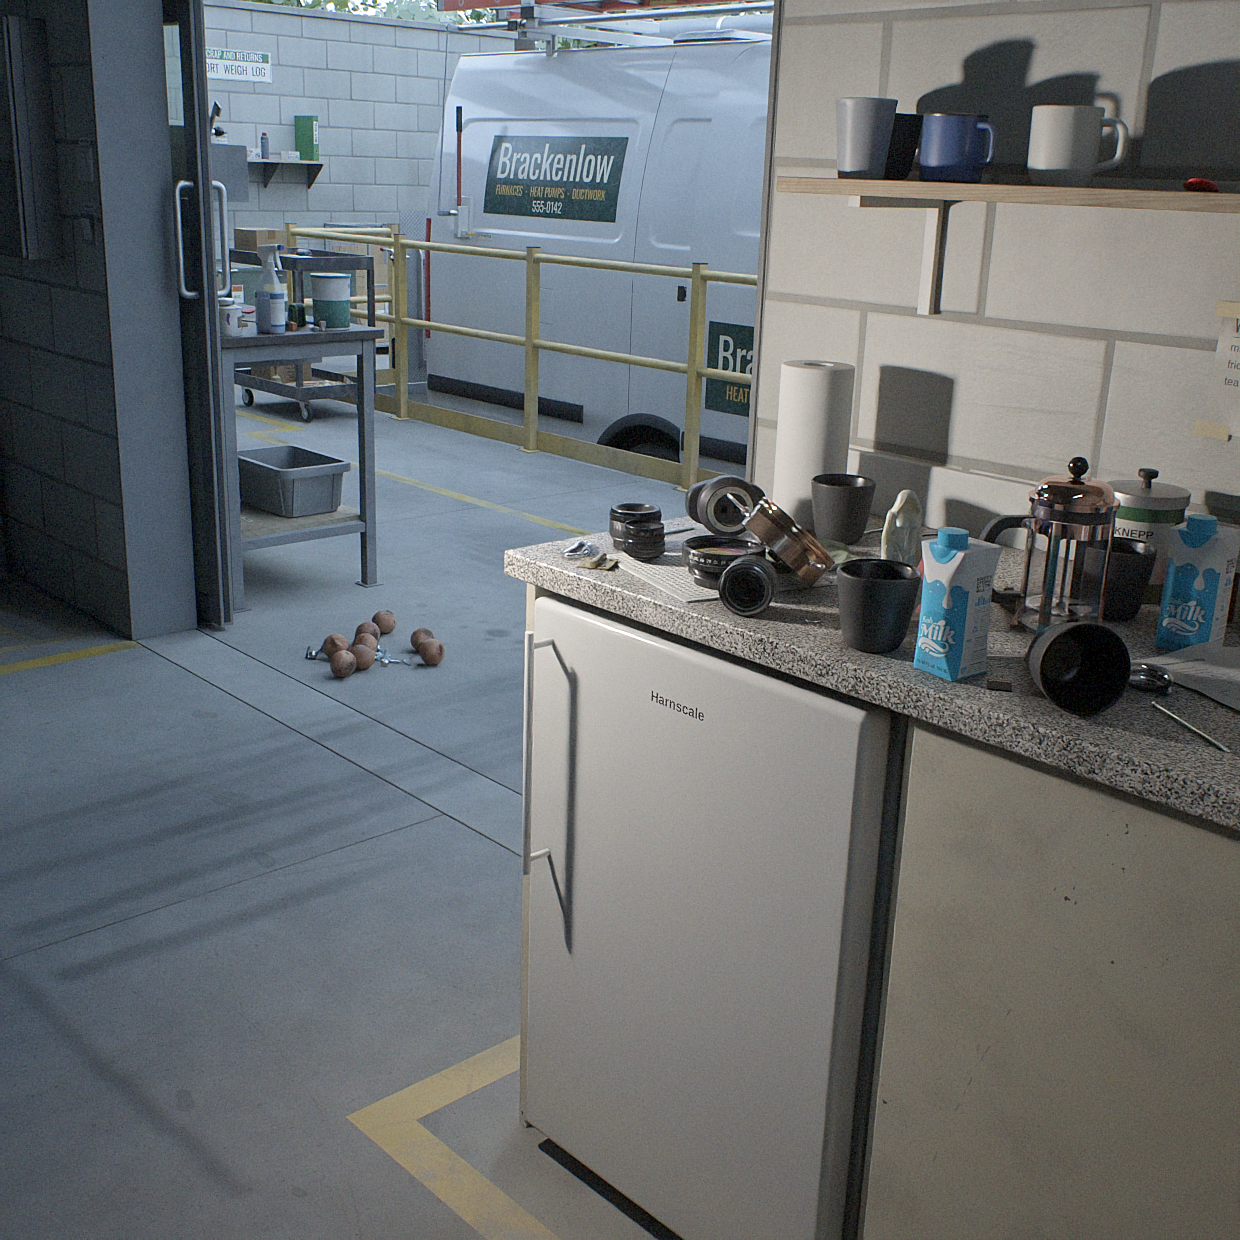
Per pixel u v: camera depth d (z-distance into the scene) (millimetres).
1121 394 1866
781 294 2250
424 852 3030
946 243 2016
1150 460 1853
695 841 1736
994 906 1442
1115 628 1653
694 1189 1857
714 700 1668
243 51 10097
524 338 7211
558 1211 2003
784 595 1735
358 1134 2146
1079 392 1910
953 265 2014
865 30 2051
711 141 6459
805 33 2127
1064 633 1362
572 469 6924
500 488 6462
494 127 7713
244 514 4815
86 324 4126
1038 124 1722
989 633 1618
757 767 1637
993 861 1433
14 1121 2148
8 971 2538
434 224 8084
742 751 1650
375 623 4387
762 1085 1727
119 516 4196
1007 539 2005
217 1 9868
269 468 4730
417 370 9451
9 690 3850
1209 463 1797
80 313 4142
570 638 1841
